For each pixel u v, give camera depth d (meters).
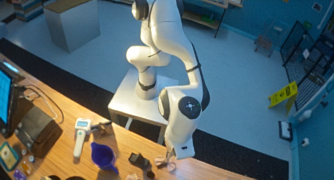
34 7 3.147
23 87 0.846
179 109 0.430
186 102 0.443
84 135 0.722
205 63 2.842
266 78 2.871
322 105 1.547
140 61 0.879
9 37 2.655
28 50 2.439
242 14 3.599
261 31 3.672
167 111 0.484
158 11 0.513
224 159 1.707
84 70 2.309
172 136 0.495
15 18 3.274
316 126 1.543
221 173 0.722
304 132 1.748
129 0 4.050
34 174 0.554
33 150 0.544
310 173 1.303
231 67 2.896
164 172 0.697
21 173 0.531
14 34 2.747
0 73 0.543
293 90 1.992
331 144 1.165
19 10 2.909
